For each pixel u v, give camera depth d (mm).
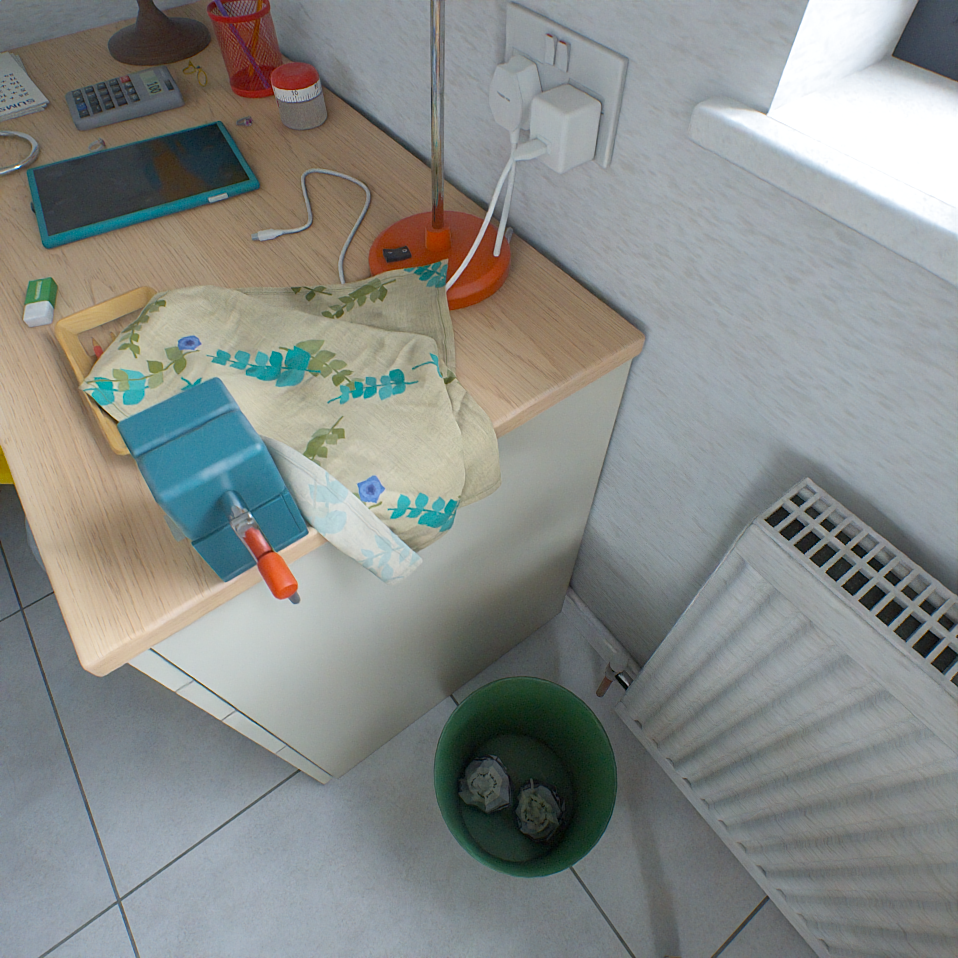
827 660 487
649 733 894
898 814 504
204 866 971
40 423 530
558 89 507
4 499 1364
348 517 477
